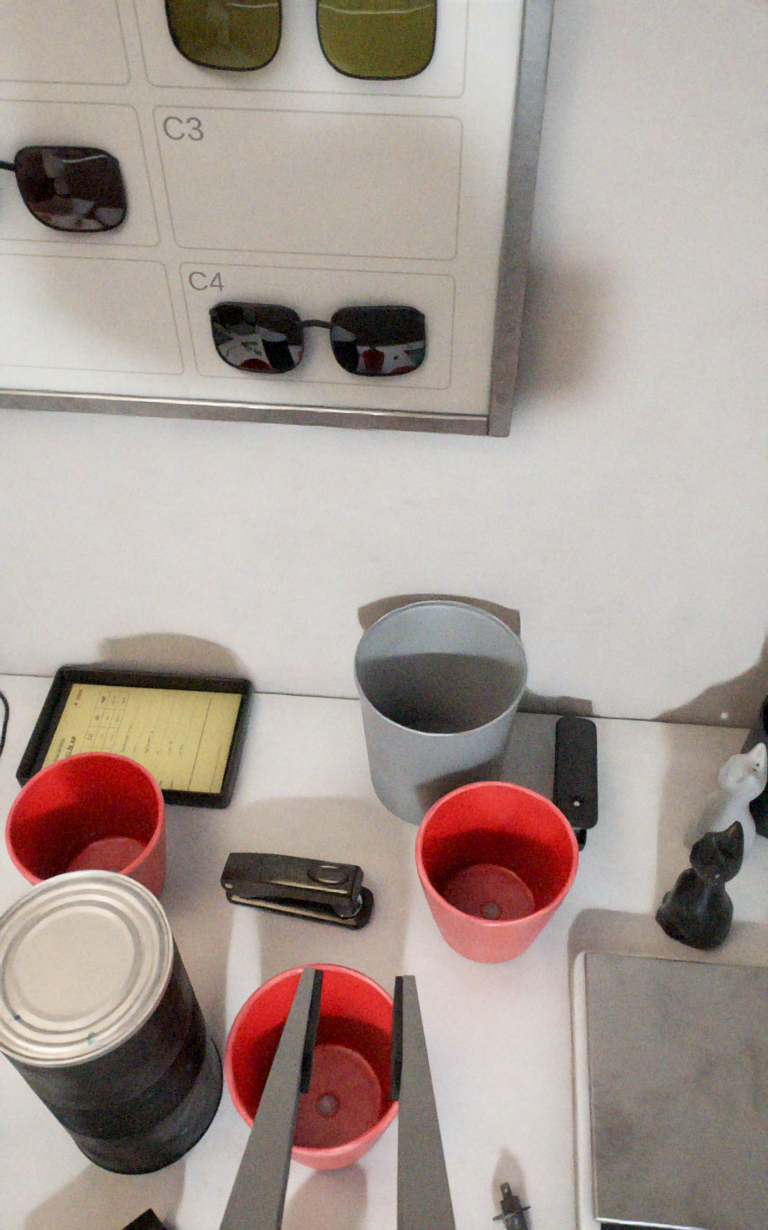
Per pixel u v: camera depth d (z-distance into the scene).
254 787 0.810
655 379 0.610
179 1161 0.628
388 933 0.728
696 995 0.672
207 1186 0.619
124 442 0.684
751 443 0.638
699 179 0.519
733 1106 0.626
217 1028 0.683
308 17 0.466
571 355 0.603
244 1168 0.191
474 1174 0.624
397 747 0.704
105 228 0.550
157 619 0.818
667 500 0.679
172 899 0.745
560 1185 0.620
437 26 0.464
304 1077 0.227
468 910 0.731
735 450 0.643
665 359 0.599
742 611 0.751
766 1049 0.649
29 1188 0.618
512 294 0.557
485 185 0.517
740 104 0.491
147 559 0.767
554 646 0.799
